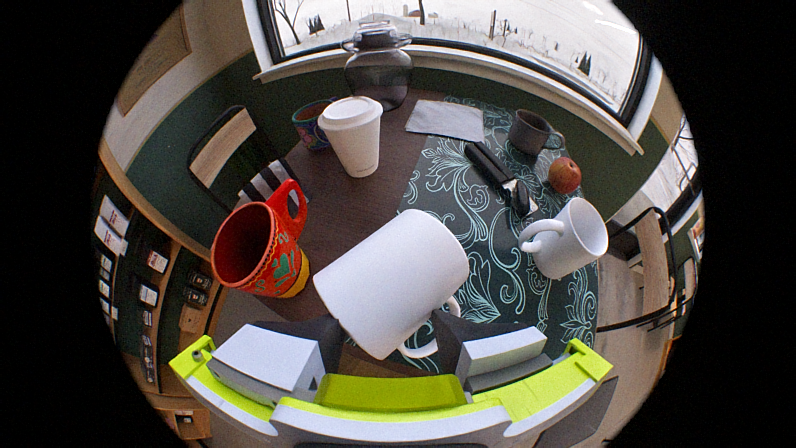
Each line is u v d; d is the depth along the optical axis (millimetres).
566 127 460
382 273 110
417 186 300
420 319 114
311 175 332
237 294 901
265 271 140
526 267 222
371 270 111
